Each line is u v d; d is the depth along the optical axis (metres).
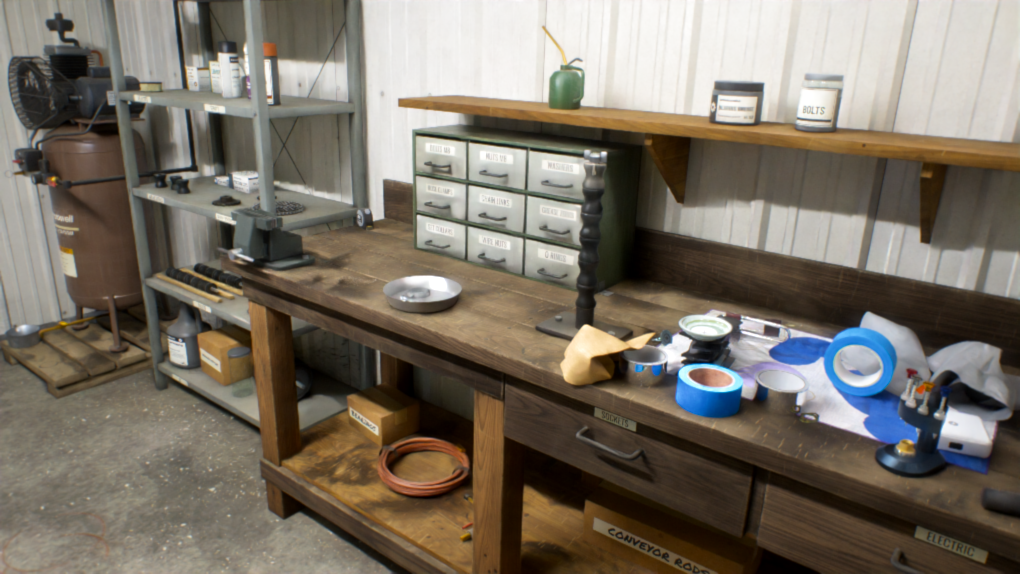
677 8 1.730
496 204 1.899
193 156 3.181
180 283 2.830
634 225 1.887
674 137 1.689
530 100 2.036
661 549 1.755
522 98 2.075
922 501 1.001
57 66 3.077
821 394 1.302
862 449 1.127
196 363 3.009
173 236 3.592
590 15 1.878
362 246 2.159
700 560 1.698
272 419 2.168
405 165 2.435
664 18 1.752
